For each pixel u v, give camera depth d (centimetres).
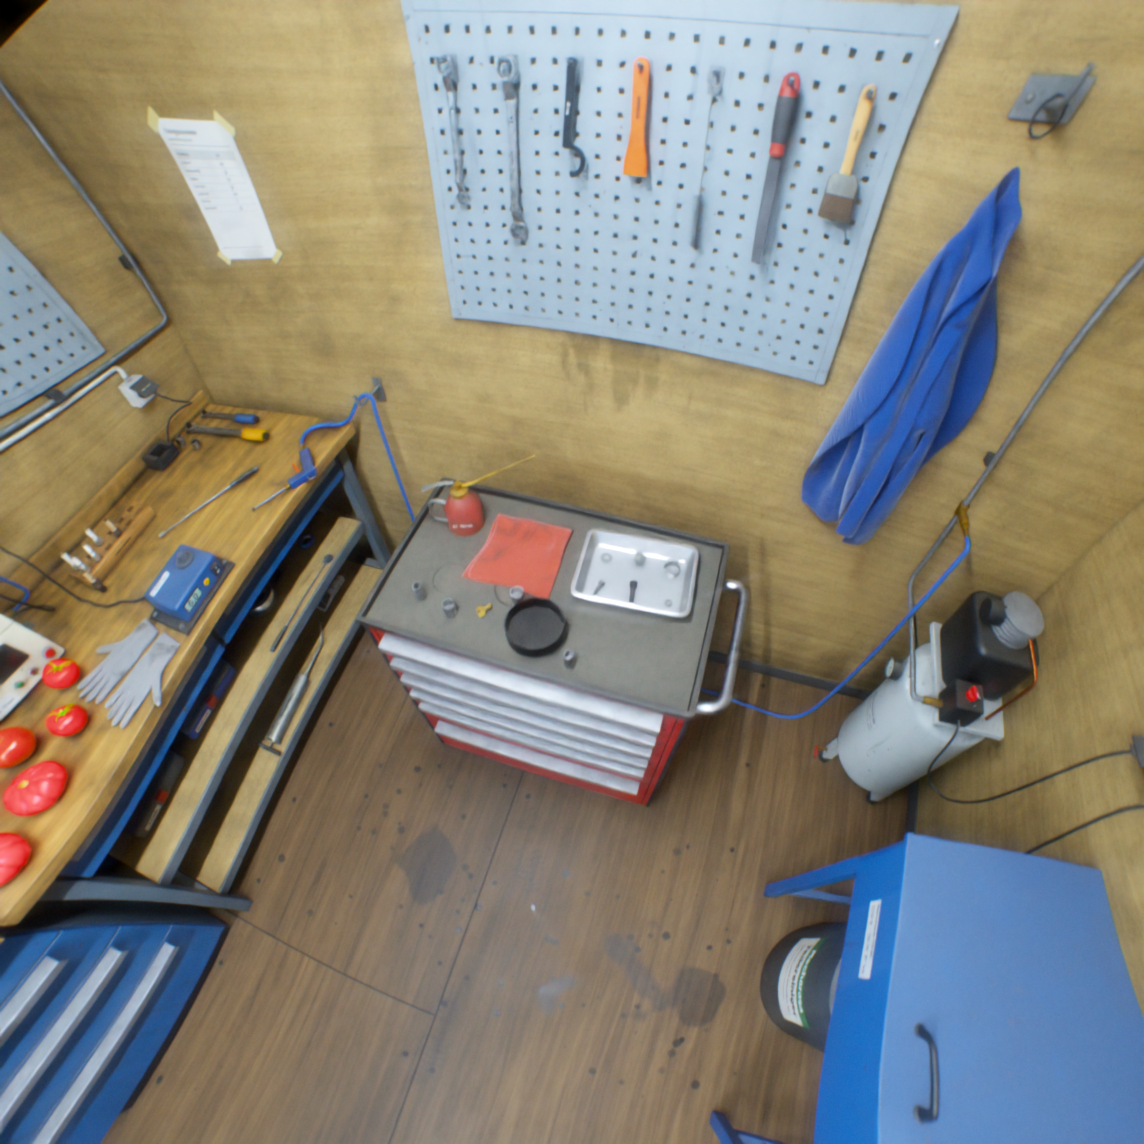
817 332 94.7
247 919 147.9
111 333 120.1
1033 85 55.4
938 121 60.7
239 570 120.5
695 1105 124.2
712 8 57.4
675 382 116.7
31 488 111.7
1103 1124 60.7
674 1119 122.1
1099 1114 61.3
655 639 106.1
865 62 57.4
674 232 87.0
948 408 96.6
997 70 55.6
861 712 158.8
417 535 119.3
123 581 117.6
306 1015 133.4
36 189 99.2
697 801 178.9
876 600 153.8
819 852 168.2
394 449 161.9
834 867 114.7
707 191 78.8
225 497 134.1
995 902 77.3
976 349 83.2
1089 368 79.2
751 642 191.9
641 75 63.6
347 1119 119.1
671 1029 137.3
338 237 103.7
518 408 135.7
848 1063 73.0
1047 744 110.4
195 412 154.9
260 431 144.4
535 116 74.3
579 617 108.5
